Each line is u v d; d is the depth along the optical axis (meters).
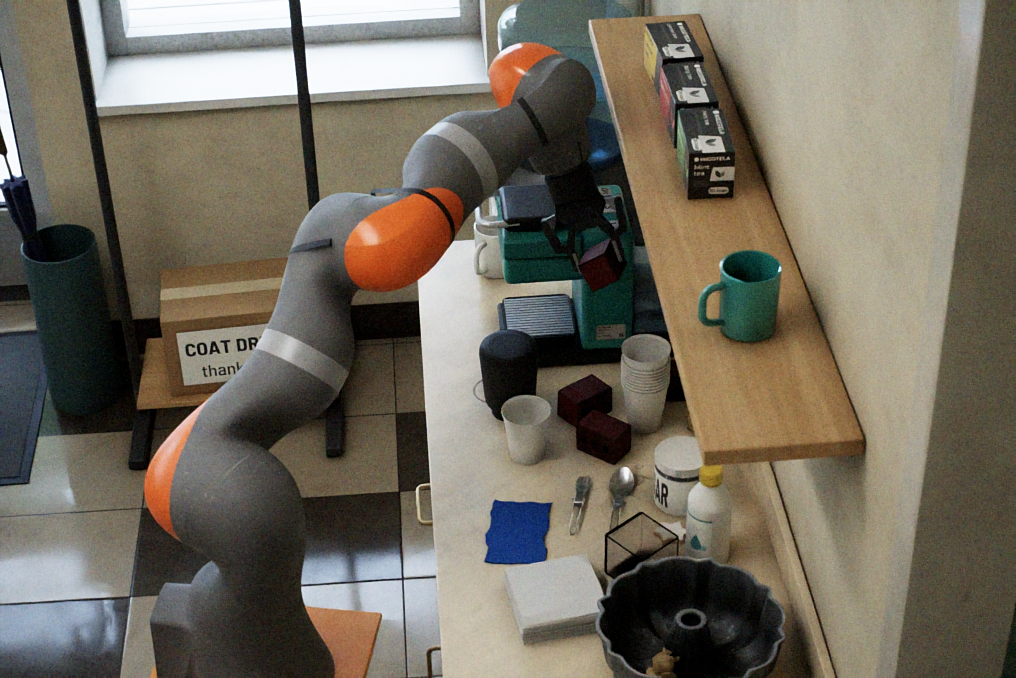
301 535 2.510
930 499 1.915
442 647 2.557
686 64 2.822
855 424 2.179
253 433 2.542
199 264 4.602
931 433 1.863
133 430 4.415
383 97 4.337
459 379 3.089
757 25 2.659
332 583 3.987
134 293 4.637
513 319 3.142
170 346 4.234
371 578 3.997
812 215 2.376
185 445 2.501
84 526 4.169
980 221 1.718
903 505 1.981
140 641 3.850
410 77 4.369
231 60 4.479
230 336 4.238
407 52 4.484
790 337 2.335
